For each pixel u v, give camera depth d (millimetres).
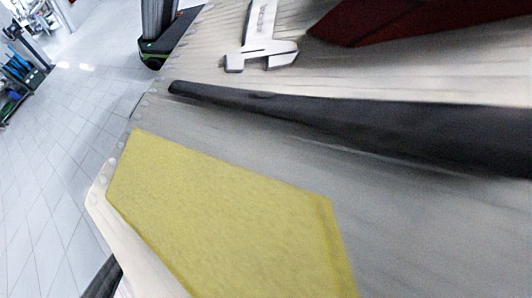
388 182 157
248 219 160
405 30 194
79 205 908
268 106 180
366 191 157
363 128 154
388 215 151
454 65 182
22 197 1206
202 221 168
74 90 1714
